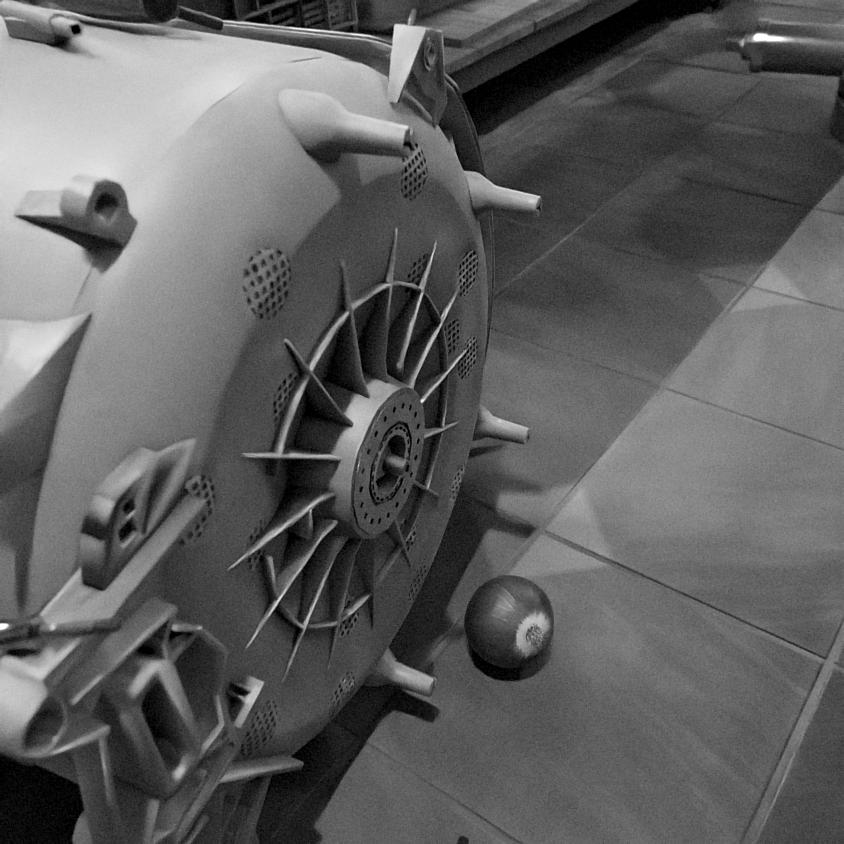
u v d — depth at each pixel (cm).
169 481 40.8
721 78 195.1
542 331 120.1
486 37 157.4
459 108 66.3
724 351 114.8
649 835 66.6
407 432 60.6
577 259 134.9
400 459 58.7
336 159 47.5
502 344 118.1
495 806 68.8
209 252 41.2
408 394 59.2
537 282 130.1
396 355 60.4
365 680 72.1
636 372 112.0
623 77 198.0
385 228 53.6
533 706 75.5
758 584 84.8
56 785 71.6
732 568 86.5
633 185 155.0
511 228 143.7
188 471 41.9
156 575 42.0
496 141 172.2
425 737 73.6
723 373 111.1
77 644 36.1
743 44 166.2
